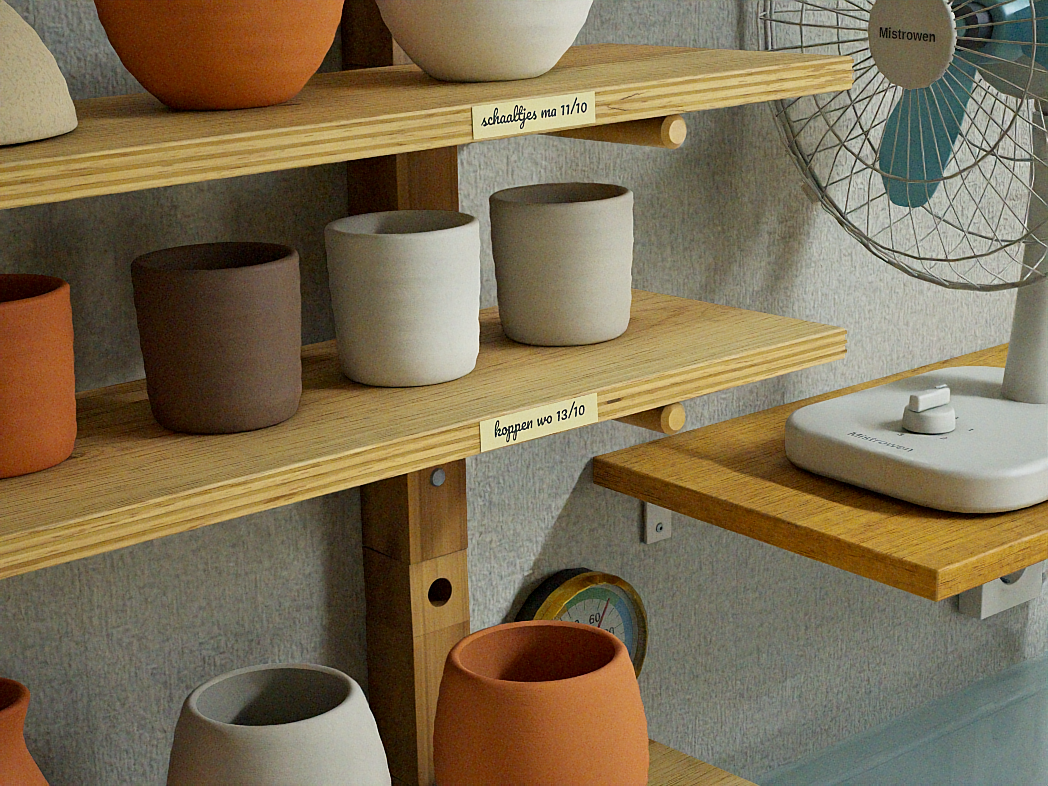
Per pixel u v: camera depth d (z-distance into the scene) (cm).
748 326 114.1
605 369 105.5
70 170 80.5
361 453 92.7
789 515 126.1
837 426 133.3
